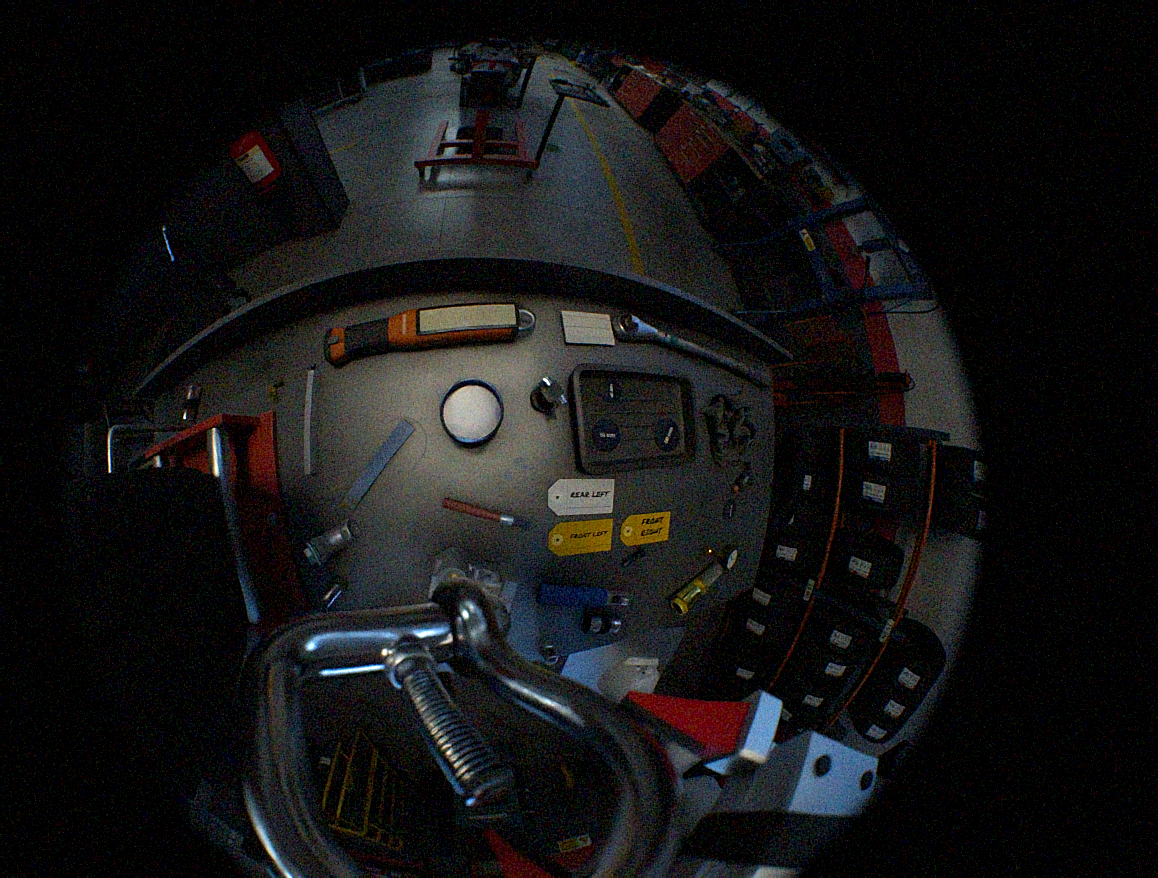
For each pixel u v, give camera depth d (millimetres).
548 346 348
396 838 898
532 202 940
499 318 293
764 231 762
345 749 1448
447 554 352
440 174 766
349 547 350
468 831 840
